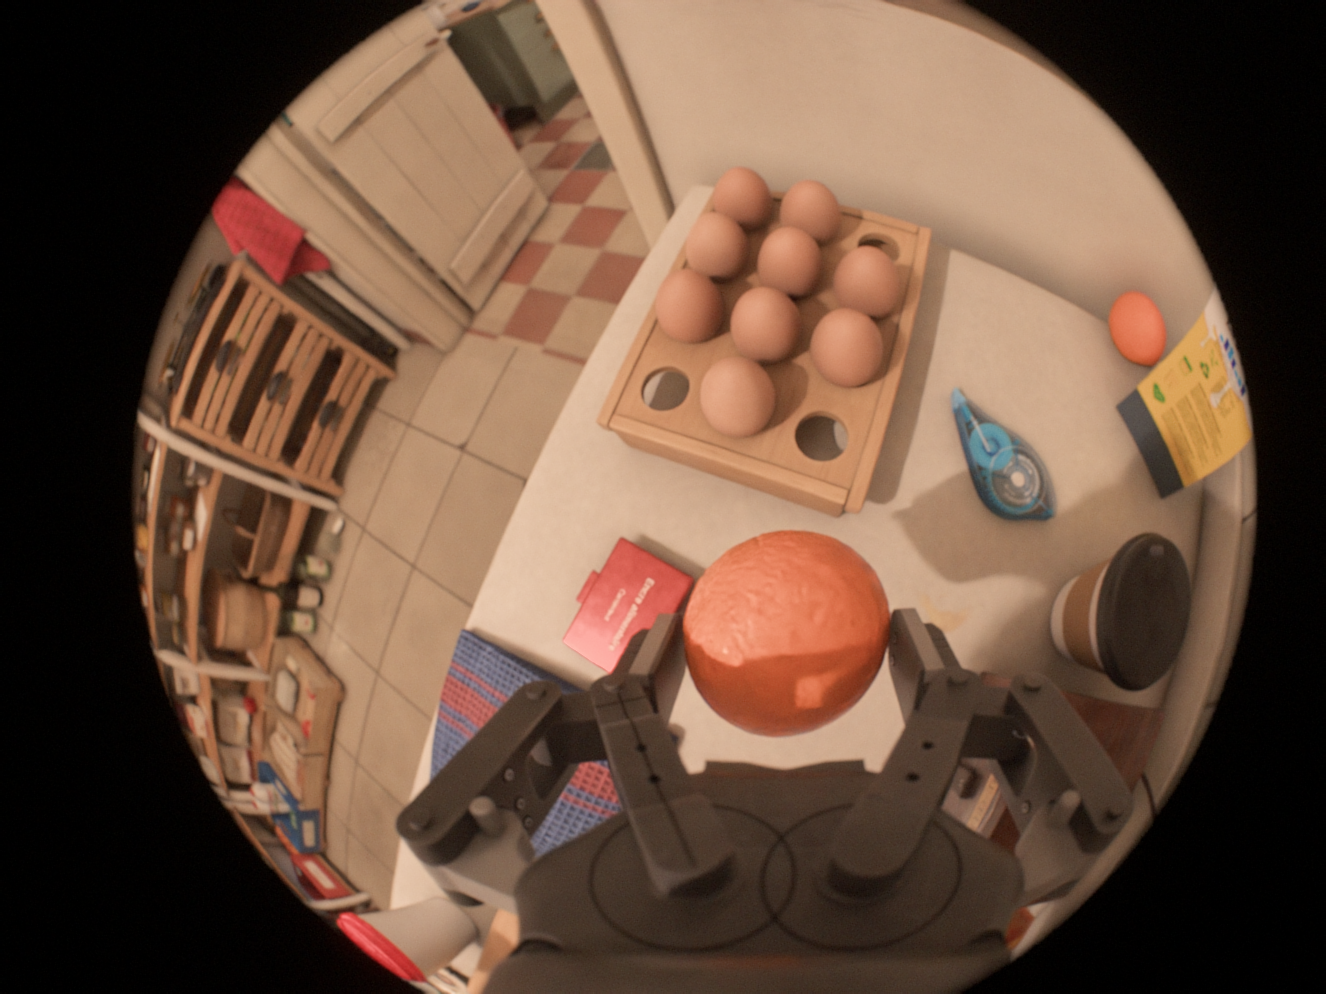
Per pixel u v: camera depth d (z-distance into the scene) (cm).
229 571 120.6
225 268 84.9
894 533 31.1
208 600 112.4
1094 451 29.0
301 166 68.2
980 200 30.4
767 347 28.5
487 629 35.0
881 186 34.9
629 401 32.4
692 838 6.0
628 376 32.7
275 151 54.4
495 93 166.3
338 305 152.4
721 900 5.5
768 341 28.1
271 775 115.8
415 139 97.7
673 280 28.4
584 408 37.6
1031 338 32.0
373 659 136.9
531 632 34.2
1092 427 29.4
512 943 24.4
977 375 32.3
